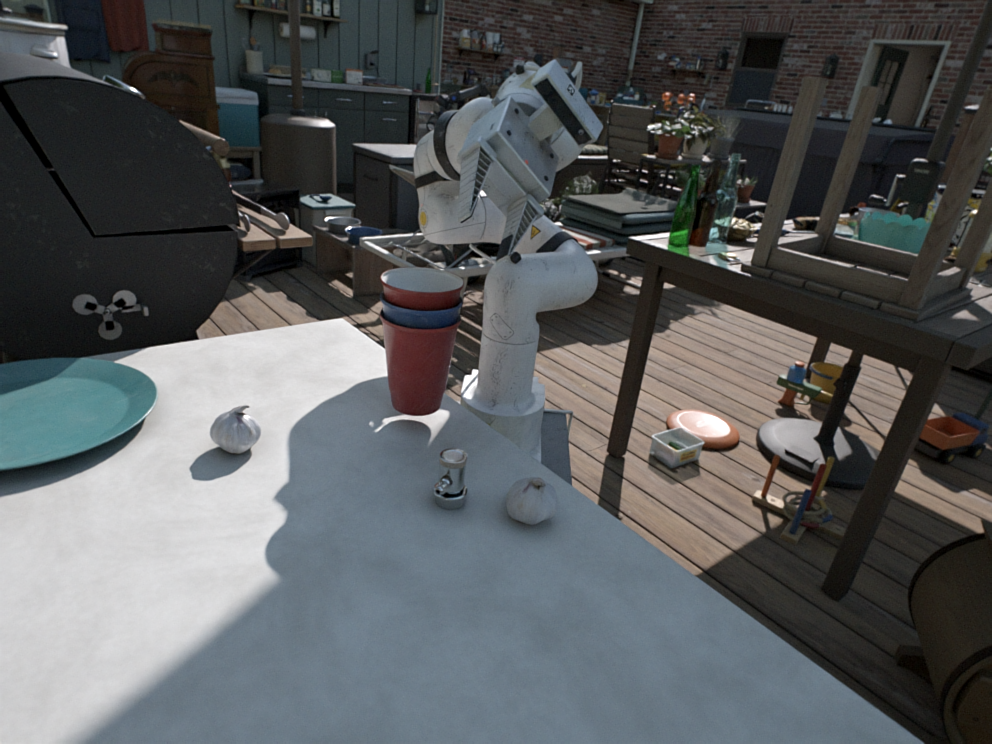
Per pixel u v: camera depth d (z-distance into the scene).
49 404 0.732
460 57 10.850
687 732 0.443
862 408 2.726
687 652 0.506
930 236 1.338
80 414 0.719
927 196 1.884
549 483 0.696
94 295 0.961
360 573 0.548
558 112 0.680
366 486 0.660
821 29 10.295
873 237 1.830
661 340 3.231
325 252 3.645
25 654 0.449
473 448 0.746
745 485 2.097
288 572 0.541
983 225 1.548
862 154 5.550
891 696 1.398
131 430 0.711
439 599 0.530
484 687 0.459
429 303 0.681
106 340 0.996
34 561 0.526
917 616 1.380
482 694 0.454
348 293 3.410
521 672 0.473
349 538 0.586
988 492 2.210
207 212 1.010
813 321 1.554
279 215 1.150
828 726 0.459
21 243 0.881
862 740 0.451
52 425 0.694
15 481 0.614
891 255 1.713
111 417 0.720
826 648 1.502
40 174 0.863
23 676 0.434
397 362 0.721
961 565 1.311
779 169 1.529
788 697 0.477
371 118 5.650
